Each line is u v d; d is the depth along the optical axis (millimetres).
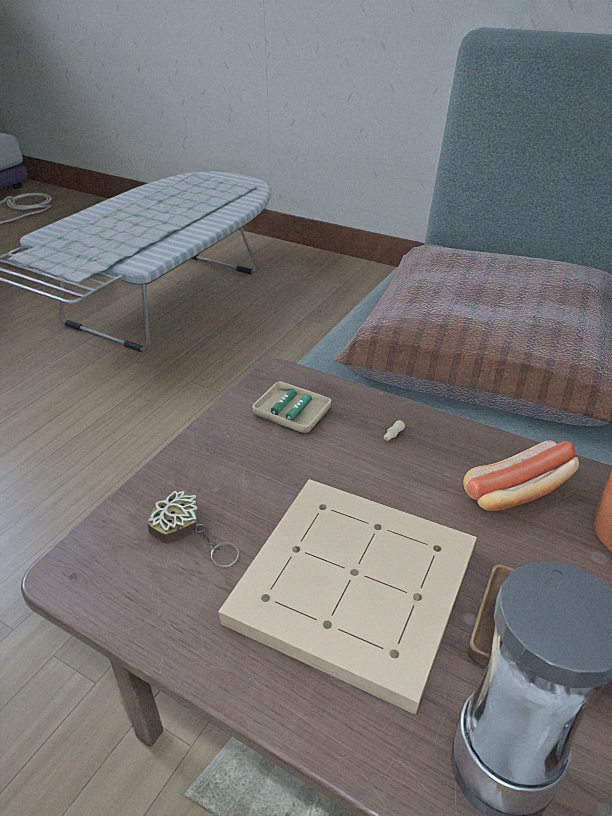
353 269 1690
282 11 1495
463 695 466
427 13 1342
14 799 690
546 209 1240
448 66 1376
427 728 448
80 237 1348
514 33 1164
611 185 1170
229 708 460
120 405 1231
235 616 498
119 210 1463
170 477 647
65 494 1044
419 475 646
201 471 653
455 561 539
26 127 2145
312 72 1536
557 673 298
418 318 917
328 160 1639
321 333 1435
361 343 919
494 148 1242
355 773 425
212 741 733
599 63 1106
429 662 467
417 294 964
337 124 1574
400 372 908
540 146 1201
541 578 333
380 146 1548
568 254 1253
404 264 1089
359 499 596
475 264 1041
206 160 1837
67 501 1032
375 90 1482
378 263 1717
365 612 500
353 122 1550
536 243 1275
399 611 501
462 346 881
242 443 687
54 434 1164
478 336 882
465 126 1253
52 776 707
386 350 908
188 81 1726
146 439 1151
